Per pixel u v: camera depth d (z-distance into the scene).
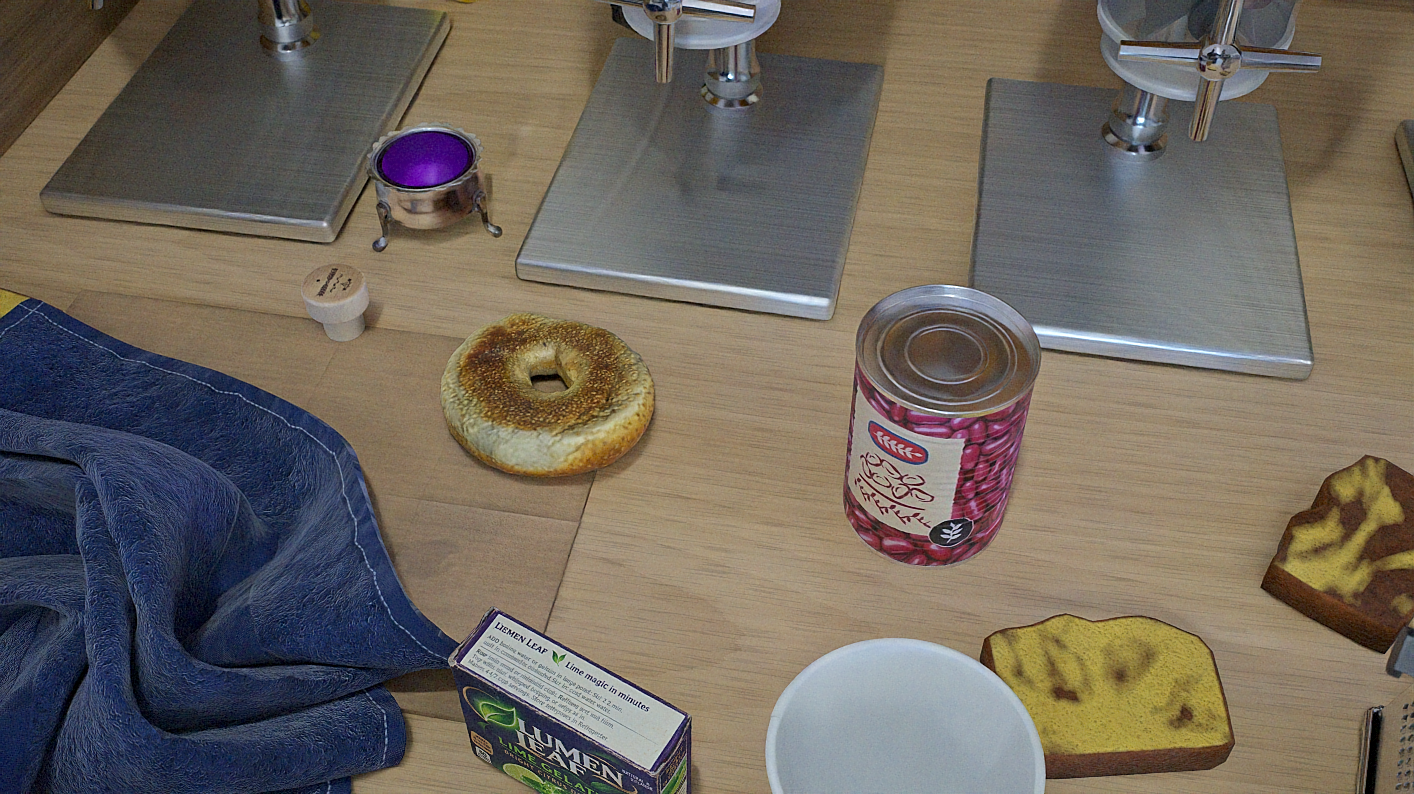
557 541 0.618
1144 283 0.713
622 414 0.629
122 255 0.758
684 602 0.601
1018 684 0.552
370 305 0.730
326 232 0.752
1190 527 0.628
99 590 0.507
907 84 0.867
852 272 0.747
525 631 0.500
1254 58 0.572
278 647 0.537
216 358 0.698
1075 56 0.888
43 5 0.838
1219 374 0.694
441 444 0.658
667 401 0.682
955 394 0.548
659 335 0.714
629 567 0.613
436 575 0.606
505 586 0.601
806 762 0.495
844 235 0.741
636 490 0.644
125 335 0.709
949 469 0.560
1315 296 0.733
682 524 0.630
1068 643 0.565
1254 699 0.567
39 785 0.513
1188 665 0.558
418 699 0.563
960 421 0.539
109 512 0.521
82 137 0.832
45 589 0.525
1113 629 0.570
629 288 0.725
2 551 0.601
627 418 0.630
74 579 0.535
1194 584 0.606
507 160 0.815
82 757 0.499
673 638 0.588
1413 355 0.702
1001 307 0.580
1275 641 0.586
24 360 0.669
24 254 0.759
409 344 0.704
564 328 0.676
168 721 0.518
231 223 0.758
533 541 0.618
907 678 0.486
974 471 0.564
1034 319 0.695
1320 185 0.797
